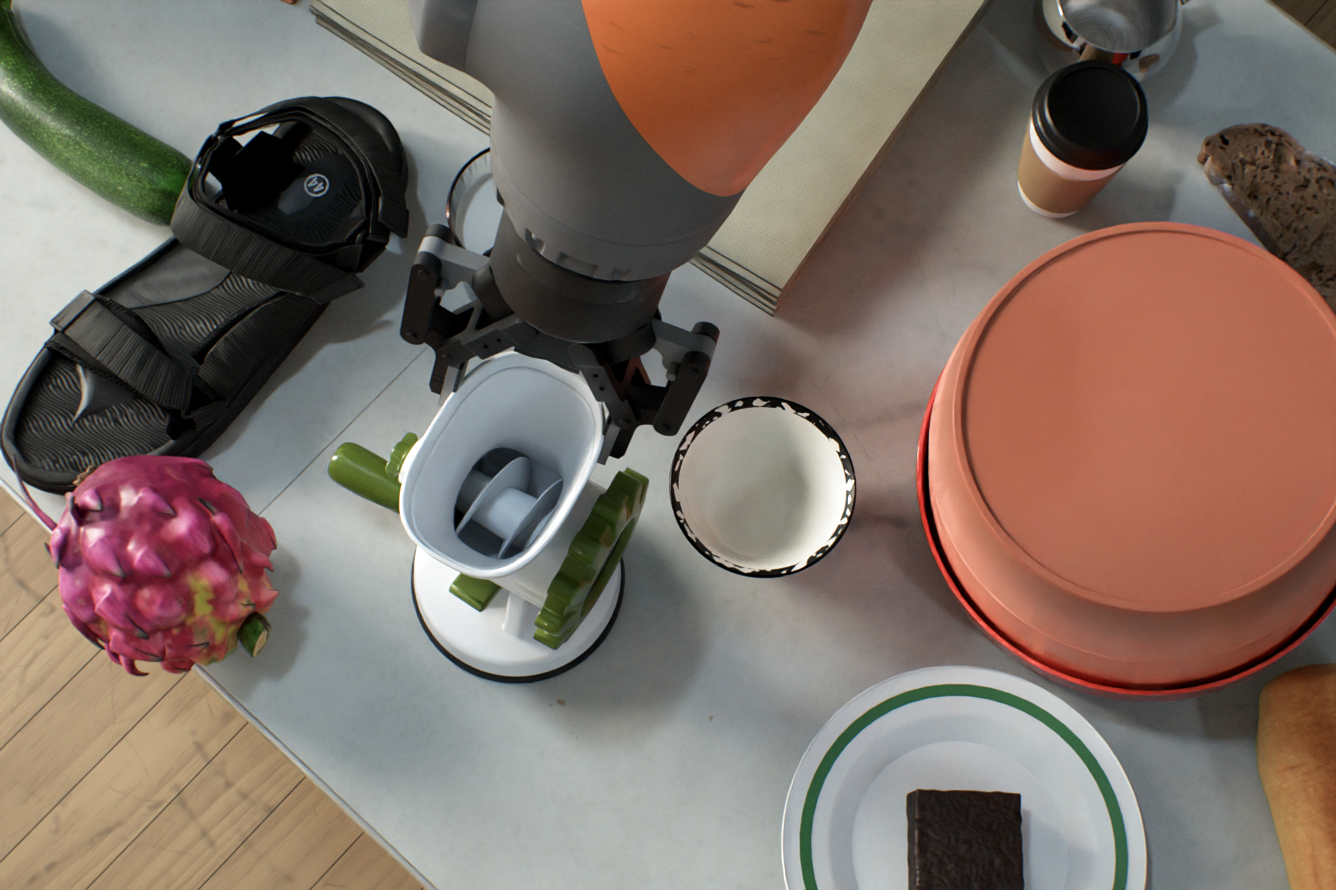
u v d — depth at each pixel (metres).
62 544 1.019
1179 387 0.981
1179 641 0.986
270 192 1.158
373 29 1.187
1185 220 1.208
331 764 1.088
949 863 1.053
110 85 1.205
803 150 1.175
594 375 0.874
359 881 1.793
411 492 0.915
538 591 0.970
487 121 1.193
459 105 1.198
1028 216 1.204
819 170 1.171
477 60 0.681
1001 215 1.204
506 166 0.747
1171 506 0.968
